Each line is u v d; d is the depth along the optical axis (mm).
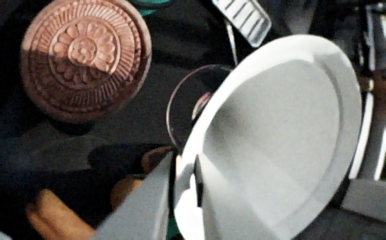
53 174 212
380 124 354
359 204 243
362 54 389
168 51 273
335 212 283
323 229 281
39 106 128
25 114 192
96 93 151
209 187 57
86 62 145
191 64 290
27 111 194
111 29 150
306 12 563
